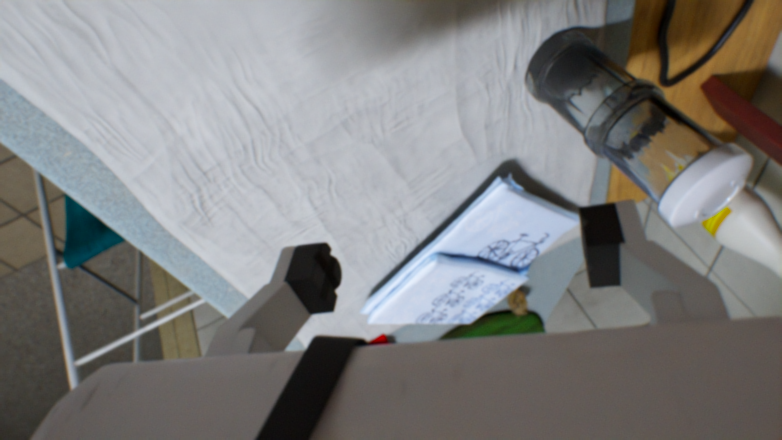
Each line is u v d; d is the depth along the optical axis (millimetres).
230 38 281
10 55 245
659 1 425
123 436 124
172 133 308
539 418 98
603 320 982
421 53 338
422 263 479
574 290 1027
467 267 517
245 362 129
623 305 989
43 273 1469
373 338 602
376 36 316
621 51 415
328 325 541
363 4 297
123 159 308
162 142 310
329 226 427
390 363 116
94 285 1578
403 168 412
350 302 526
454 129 402
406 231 475
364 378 115
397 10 309
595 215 141
